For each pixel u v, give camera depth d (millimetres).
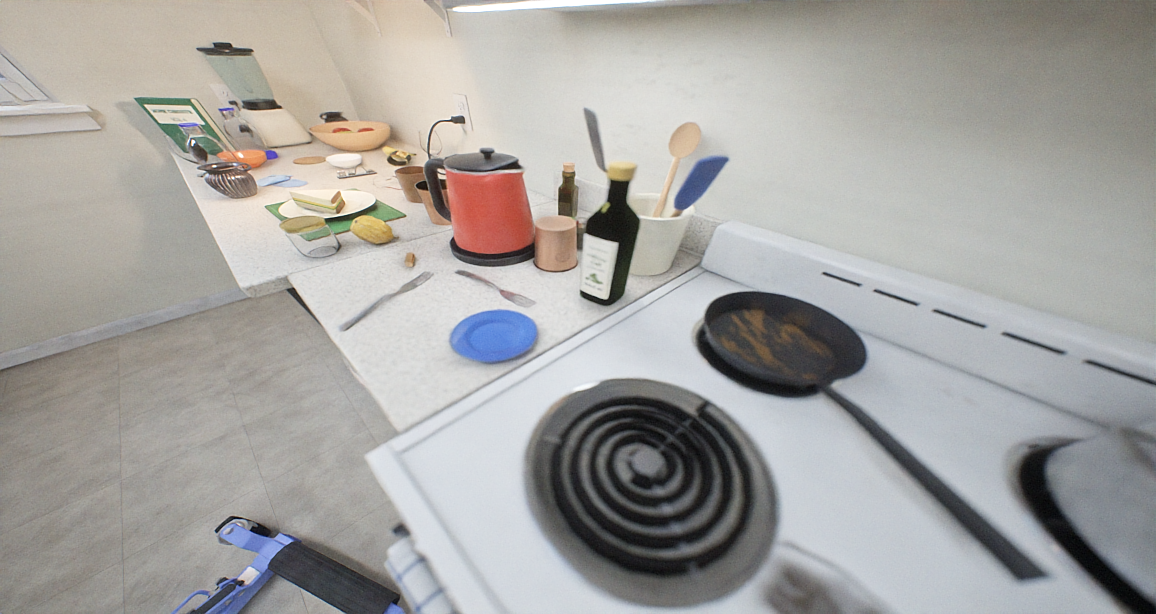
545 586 262
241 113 1249
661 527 295
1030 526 302
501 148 977
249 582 794
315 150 1286
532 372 429
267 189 939
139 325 1580
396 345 465
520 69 759
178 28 1150
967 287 448
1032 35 314
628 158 697
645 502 302
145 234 1411
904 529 299
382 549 918
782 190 534
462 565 268
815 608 254
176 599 827
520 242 627
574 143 775
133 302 1523
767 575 270
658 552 280
